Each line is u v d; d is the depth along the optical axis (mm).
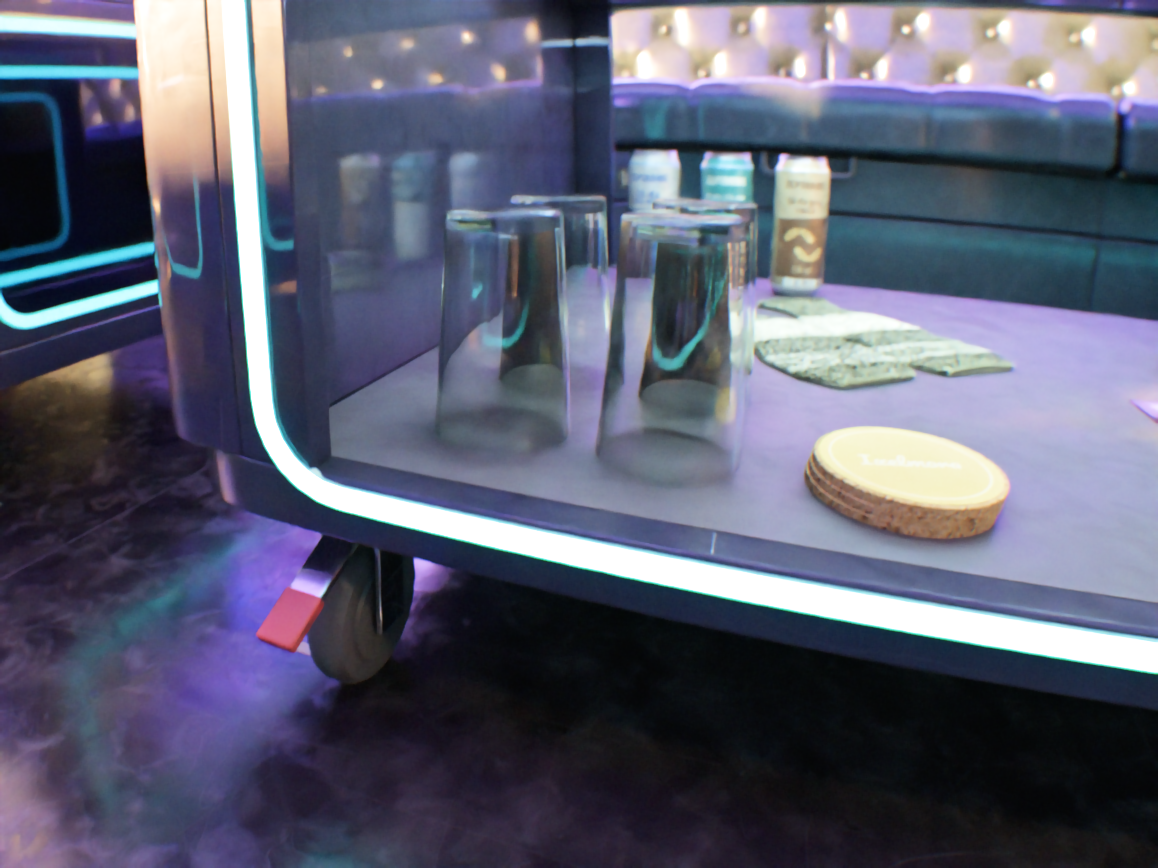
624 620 482
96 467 793
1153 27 991
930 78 1294
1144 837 225
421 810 344
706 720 379
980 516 247
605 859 301
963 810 277
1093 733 294
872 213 985
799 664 410
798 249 671
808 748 343
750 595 258
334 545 406
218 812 349
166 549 619
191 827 339
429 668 455
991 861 245
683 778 341
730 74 1544
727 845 296
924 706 352
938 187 916
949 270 936
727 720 376
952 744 319
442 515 329
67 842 327
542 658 454
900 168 942
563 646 463
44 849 322
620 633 469
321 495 366
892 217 984
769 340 527
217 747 396
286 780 370
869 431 327
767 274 1106
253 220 343
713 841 300
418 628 497
